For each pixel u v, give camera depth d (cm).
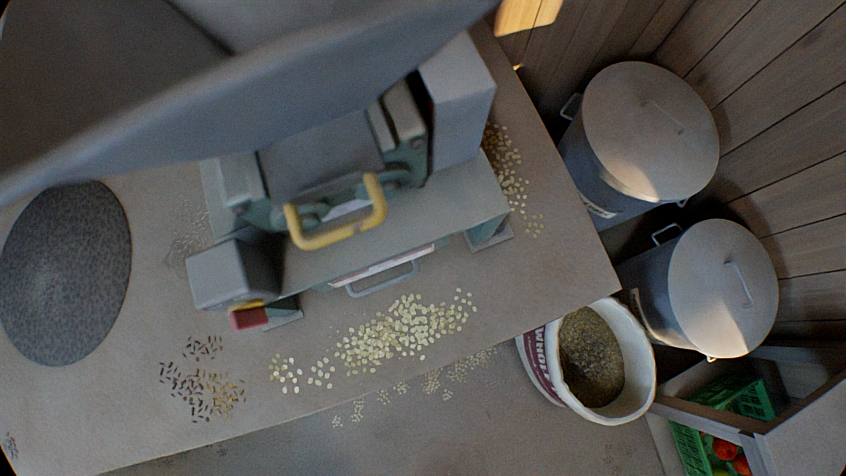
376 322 57.1
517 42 89.1
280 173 30.8
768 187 92.7
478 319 56.9
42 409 53.6
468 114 34.2
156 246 60.3
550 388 111.0
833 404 62.2
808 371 94.1
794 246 89.6
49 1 16.9
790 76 75.4
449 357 55.7
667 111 87.1
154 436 53.0
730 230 92.0
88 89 17.9
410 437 129.4
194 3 27.6
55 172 12.1
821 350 83.0
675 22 101.7
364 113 31.9
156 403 54.2
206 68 28.7
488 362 135.1
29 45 15.2
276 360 55.8
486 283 58.1
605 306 100.9
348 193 38.7
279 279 42.4
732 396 99.9
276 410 54.2
